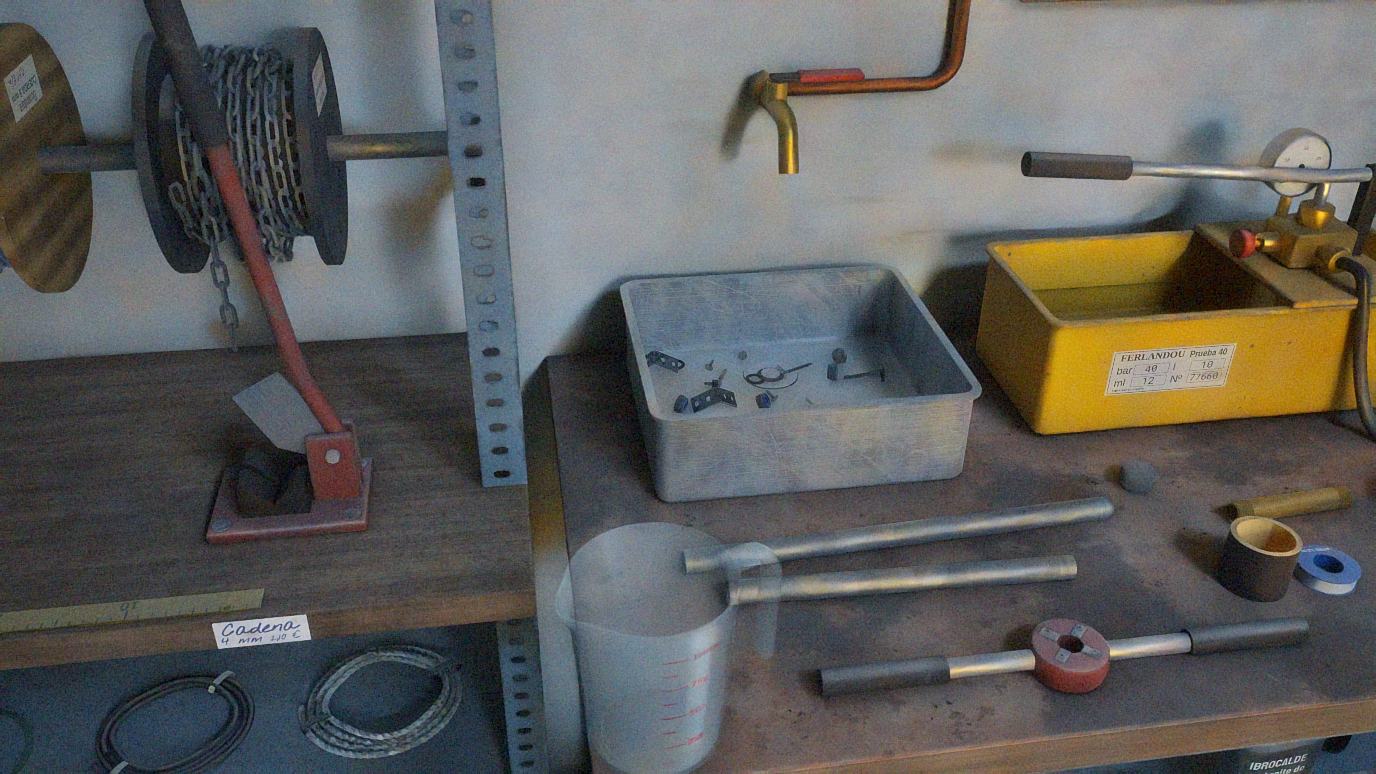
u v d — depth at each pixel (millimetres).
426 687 1400
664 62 1194
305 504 1009
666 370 1297
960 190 1322
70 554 979
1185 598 1011
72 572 960
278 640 934
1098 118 1304
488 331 985
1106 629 977
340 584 952
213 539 989
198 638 921
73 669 1418
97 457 1097
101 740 1309
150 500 1043
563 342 1343
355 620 936
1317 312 1176
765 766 852
